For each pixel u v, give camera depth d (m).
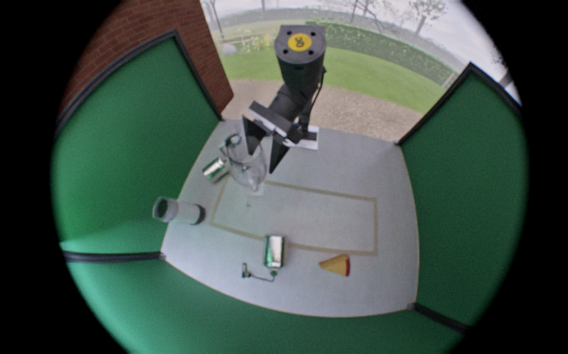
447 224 0.300
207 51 1.417
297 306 0.358
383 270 0.397
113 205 0.227
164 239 0.461
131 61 0.181
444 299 0.175
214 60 1.644
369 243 0.458
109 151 0.206
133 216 0.310
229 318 0.250
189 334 0.135
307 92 0.174
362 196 0.556
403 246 0.432
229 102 2.488
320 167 0.634
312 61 0.098
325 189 0.580
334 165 0.638
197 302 0.265
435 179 0.405
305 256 0.451
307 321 0.302
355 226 0.496
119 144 0.240
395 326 0.210
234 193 0.580
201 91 0.587
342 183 0.591
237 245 0.472
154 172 0.412
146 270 0.269
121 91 0.194
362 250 0.447
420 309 0.237
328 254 0.451
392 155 0.663
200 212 0.488
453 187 0.304
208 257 0.442
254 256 0.453
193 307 0.235
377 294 0.351
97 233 0.148
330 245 0.467
